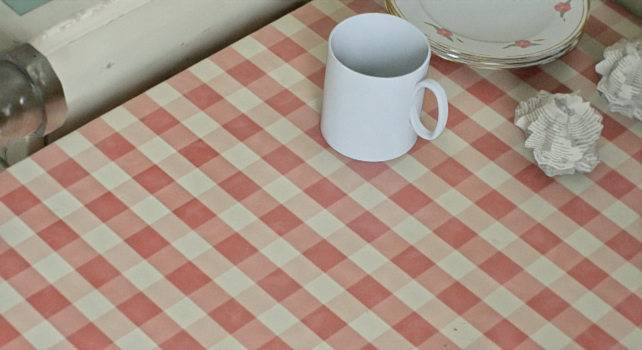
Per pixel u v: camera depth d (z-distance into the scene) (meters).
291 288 1.358
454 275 1.380
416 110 1.444
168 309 1.333
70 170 1.431
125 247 1.375
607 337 1.344
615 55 1.510
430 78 1.546
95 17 1.452
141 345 1.305
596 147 1.465
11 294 1.331
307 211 1.418
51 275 1.348
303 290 1.357
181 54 1.591
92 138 1.460
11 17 1.431
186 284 1.352
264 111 1.499
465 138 1.493
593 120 1.446
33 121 1.317
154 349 1.303
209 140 1.468
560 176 1.469
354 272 1.375
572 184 1.463
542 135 1.440
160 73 1.584
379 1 1.618
